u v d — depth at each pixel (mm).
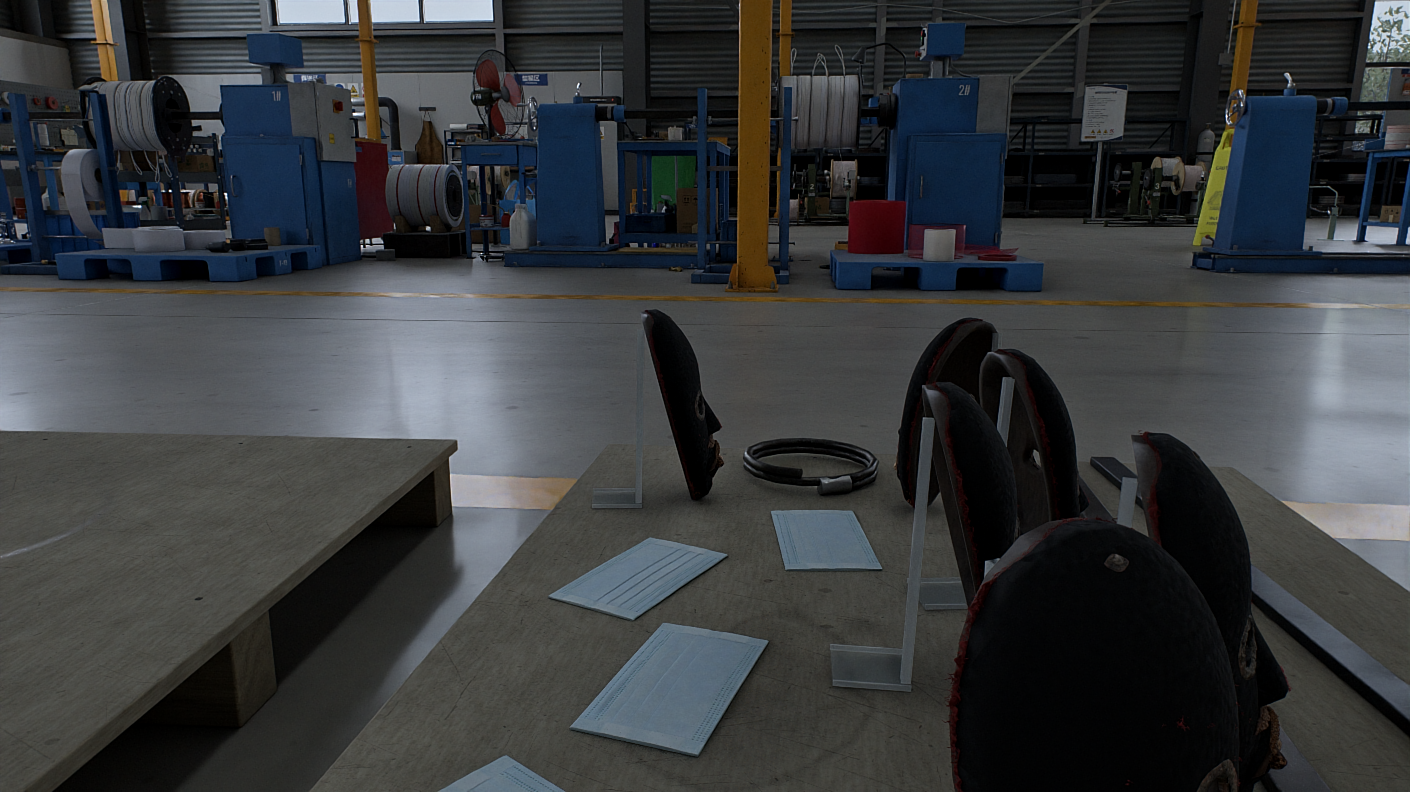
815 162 14935
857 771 626
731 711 697
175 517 1153
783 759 639
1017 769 376
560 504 1148
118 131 6171
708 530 1061
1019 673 379
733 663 761
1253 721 537
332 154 6107
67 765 676
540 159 5980
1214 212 7981
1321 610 865
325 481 1292
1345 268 5568
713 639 801
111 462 1381
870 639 808
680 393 1069
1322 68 15215
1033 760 374
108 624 874
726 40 16009
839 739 662
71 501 1212
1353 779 621
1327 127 15381
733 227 6310
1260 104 5506
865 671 755
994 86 5493
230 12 16782
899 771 626
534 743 658
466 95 16457
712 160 6278
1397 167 14652
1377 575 943
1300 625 809
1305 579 933
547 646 795
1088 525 410
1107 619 381
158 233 5282
